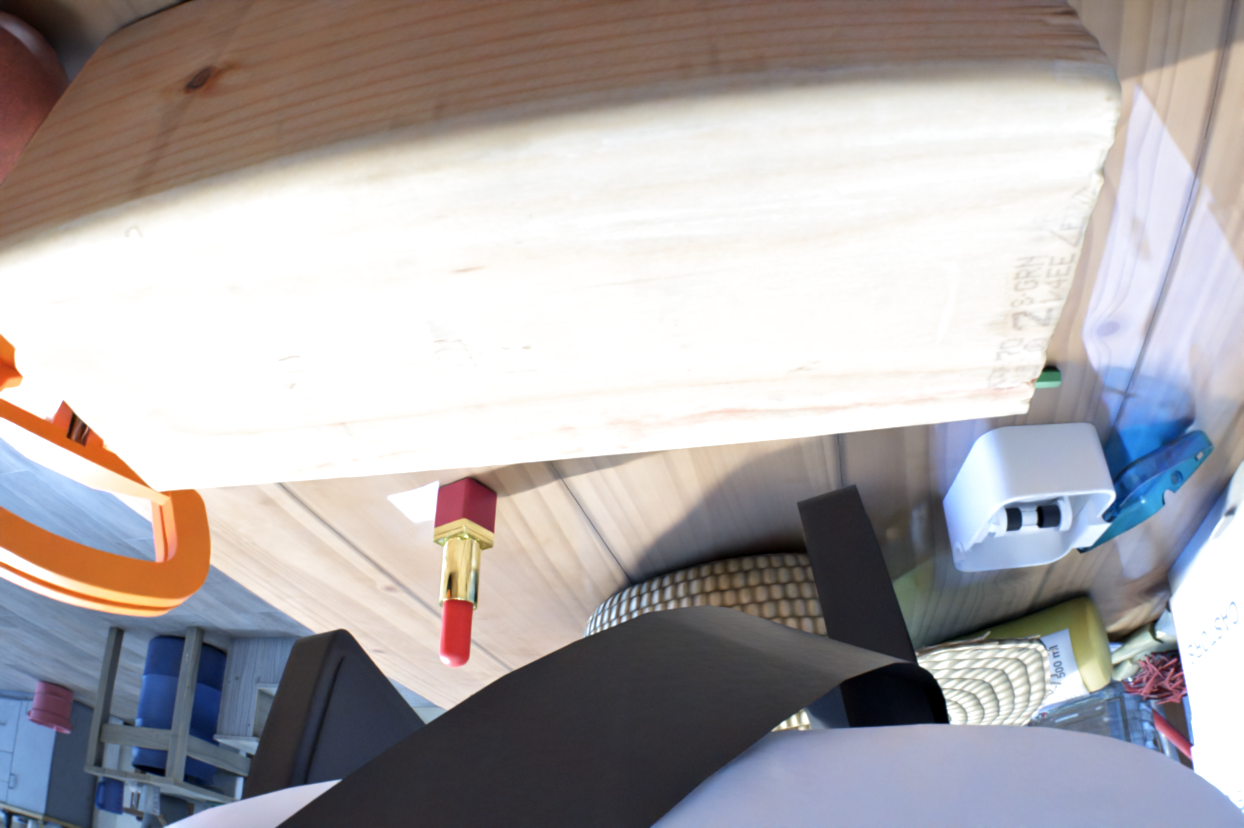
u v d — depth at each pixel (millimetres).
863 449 354
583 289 138
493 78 119
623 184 120
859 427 170
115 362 153
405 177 118
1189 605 456
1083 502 355
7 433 246
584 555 441
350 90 126
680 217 126
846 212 124
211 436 174
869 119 110
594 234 128
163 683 2943
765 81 109
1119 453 362
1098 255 253
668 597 432
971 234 126
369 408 165
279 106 128
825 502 54
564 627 535
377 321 144
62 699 4161
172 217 123
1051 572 484
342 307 141
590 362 154
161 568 266
